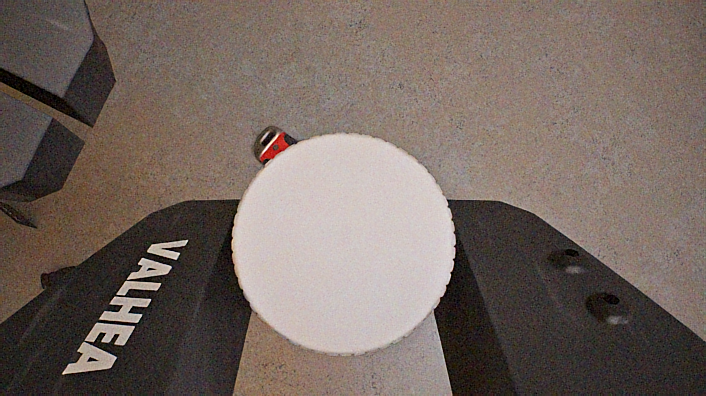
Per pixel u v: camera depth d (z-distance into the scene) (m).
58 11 0.071
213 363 0.072
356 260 0.071
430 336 0.392
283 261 0.071
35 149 0.070
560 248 0.077
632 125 0.418
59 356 0.056
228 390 0.082
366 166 0.072
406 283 0.070
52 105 0.088
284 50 0.437
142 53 0.440
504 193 0.410
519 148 0.417
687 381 0.051
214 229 0.084
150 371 0.055
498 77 0.428
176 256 0.076
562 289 0.069
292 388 0.387
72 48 0.071
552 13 0.439
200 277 0.072
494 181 0.412
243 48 0.438
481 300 0.068
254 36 0.440
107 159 0.423
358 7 0.443
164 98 0.432
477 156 0.416
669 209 0.404
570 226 0.404
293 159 0.072
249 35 0.440
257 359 0.392
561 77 0.427
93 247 0.410
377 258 0.071
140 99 0.432
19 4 0.069
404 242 0.071
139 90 0.434
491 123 0.421
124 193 0.418
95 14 0.450
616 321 0.062
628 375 0.053
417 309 0.070
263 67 0.434
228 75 0.434
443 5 0.441
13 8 0.069
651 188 0.408
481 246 0.079
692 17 0.437
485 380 0.065
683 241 0.399
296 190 0.072
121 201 0.417
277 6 0.445
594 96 0.424
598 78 0.426
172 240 0.081
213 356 0.073
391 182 0.072
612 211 0.405
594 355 0.057
